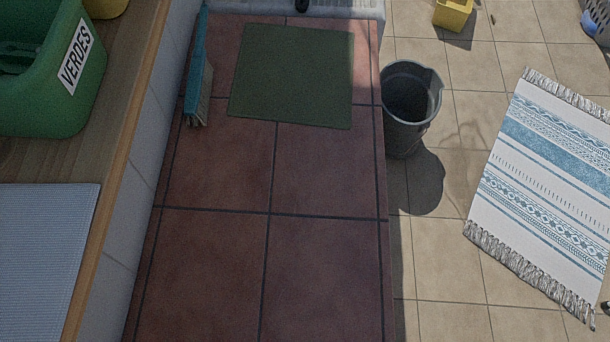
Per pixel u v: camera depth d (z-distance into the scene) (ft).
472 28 7.121
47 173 0.899
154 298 2.212
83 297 0.812
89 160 0.913
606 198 5.568
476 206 5.535
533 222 5.417
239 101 2.822
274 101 2.818
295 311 2.171
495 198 5.587
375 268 2.273
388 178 5.767
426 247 5.289
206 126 2.735
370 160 2.597
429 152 5.957
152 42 1.106
